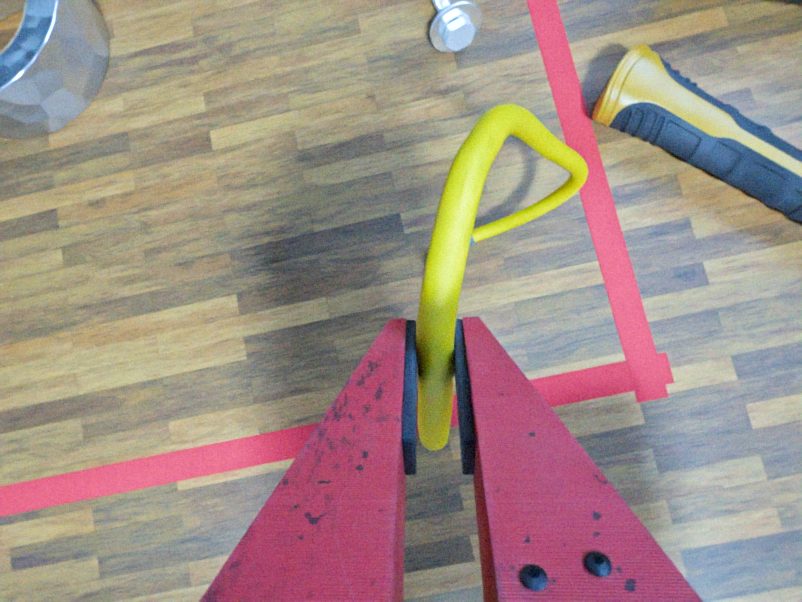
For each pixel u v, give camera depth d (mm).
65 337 328
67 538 312
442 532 293
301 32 340
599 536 63
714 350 291
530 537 63
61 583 309
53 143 346
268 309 318
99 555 309
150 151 339
